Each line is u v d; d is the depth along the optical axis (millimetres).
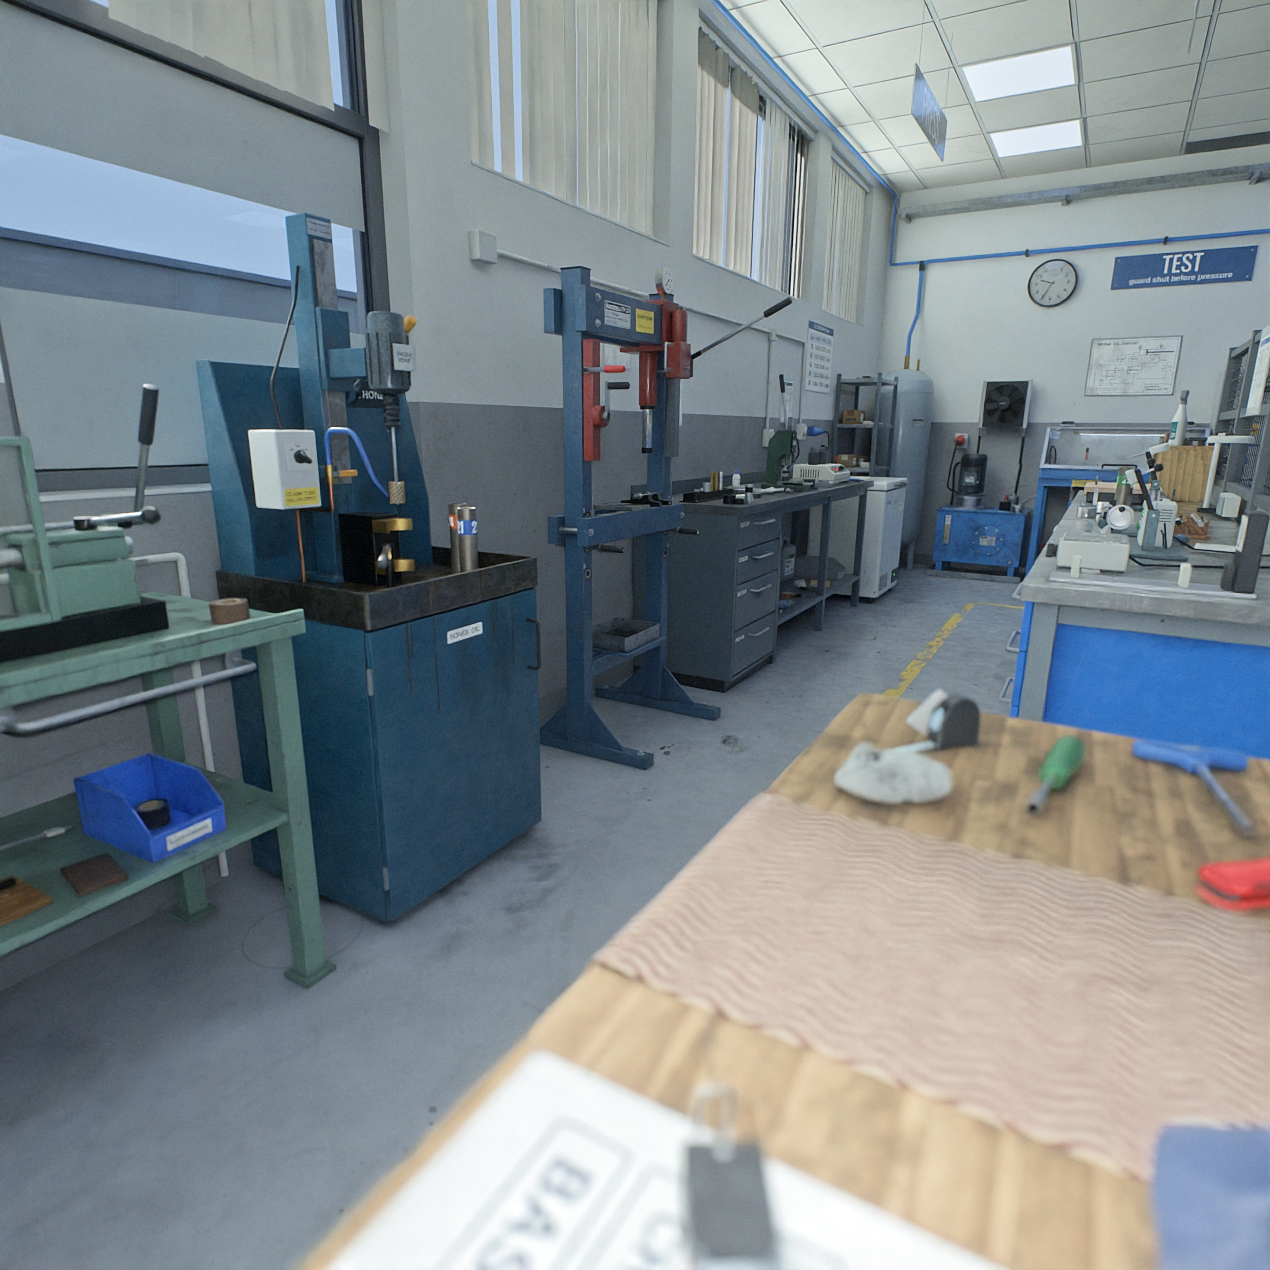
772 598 4104
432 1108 1466
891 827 732
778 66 4412
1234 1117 423
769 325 4984
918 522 7080
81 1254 1203
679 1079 446
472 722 2129
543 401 3133
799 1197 376
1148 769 863
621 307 2772
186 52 1920
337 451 2129
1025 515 6482
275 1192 1303
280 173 2196
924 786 762
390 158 2425
